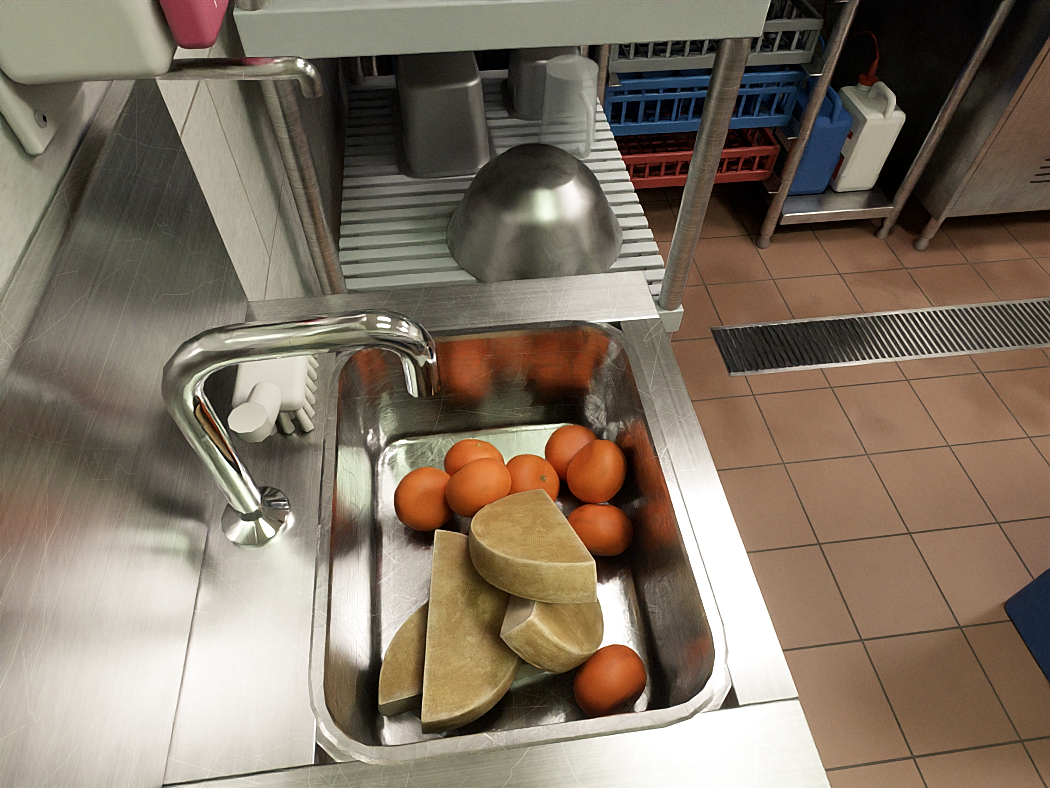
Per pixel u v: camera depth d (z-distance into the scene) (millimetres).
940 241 2014
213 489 444
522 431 629
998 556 1378
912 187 1873
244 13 591
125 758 308
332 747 354
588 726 359
